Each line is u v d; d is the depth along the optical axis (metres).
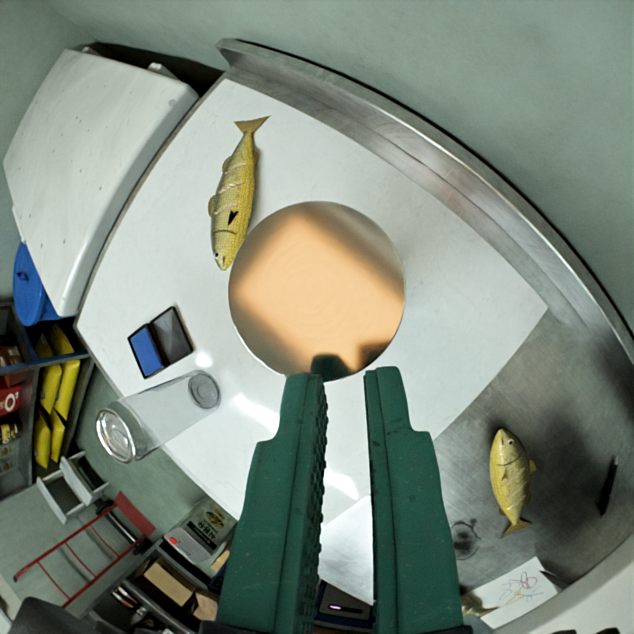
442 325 0.315
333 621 0.486
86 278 0.484
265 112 0.339
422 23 0.133
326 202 0.100
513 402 0.301
